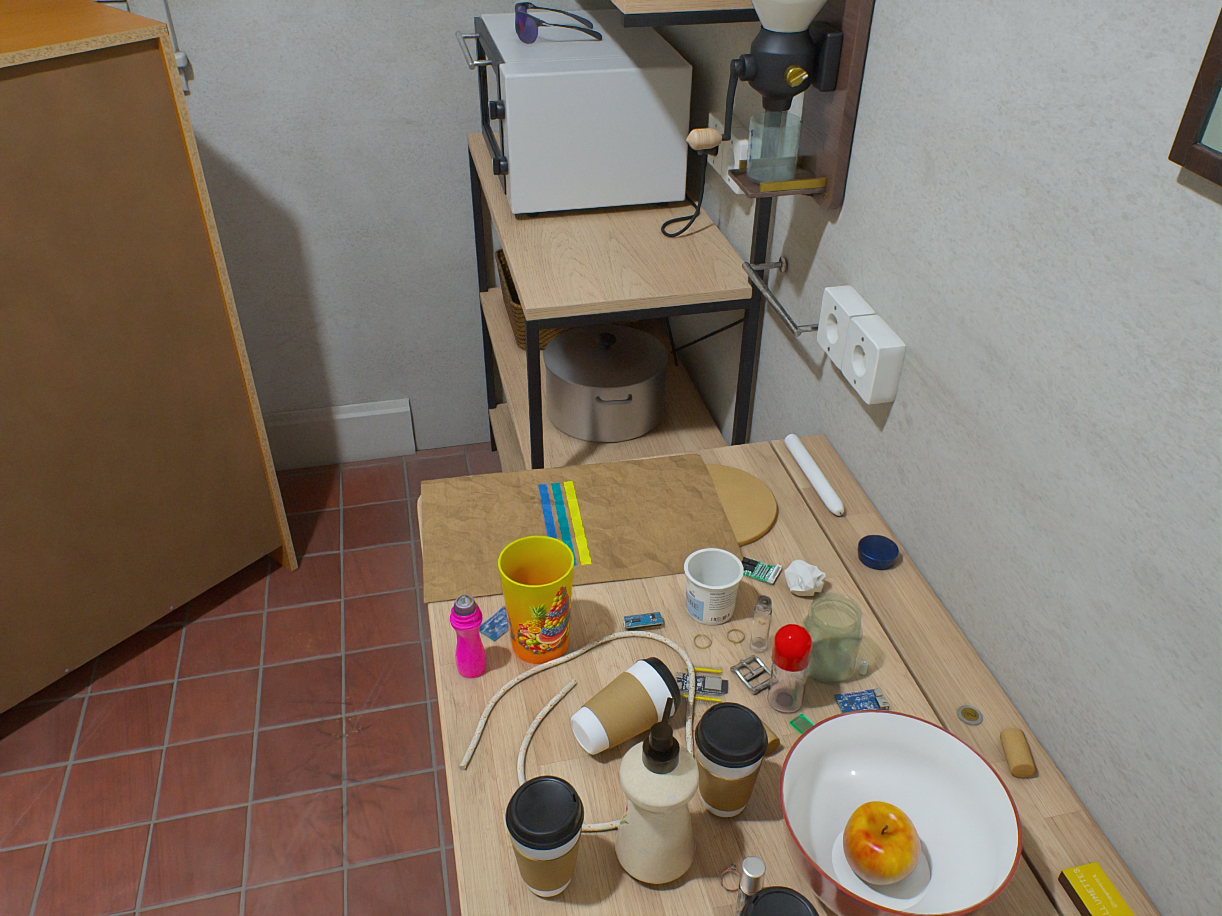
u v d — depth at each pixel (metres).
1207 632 0.786
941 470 1.153
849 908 0.796
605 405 1.851
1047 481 0.961
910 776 0.939
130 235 1.705
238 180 2.178
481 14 2.094
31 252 1.591
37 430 1.709
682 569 1.222
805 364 1.511
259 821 1.778
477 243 2.333
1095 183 0.846
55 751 1.898
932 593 1.196
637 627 1.136
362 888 1.679
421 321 2.473
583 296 1.575
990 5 0.958
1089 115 0.843
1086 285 0.872
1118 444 0.857
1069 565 0.944
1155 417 0.811
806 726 1.032
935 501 1.176
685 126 1.772
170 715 1.968
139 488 1.909
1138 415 0.830
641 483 1.354
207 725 1.947
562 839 0.818
